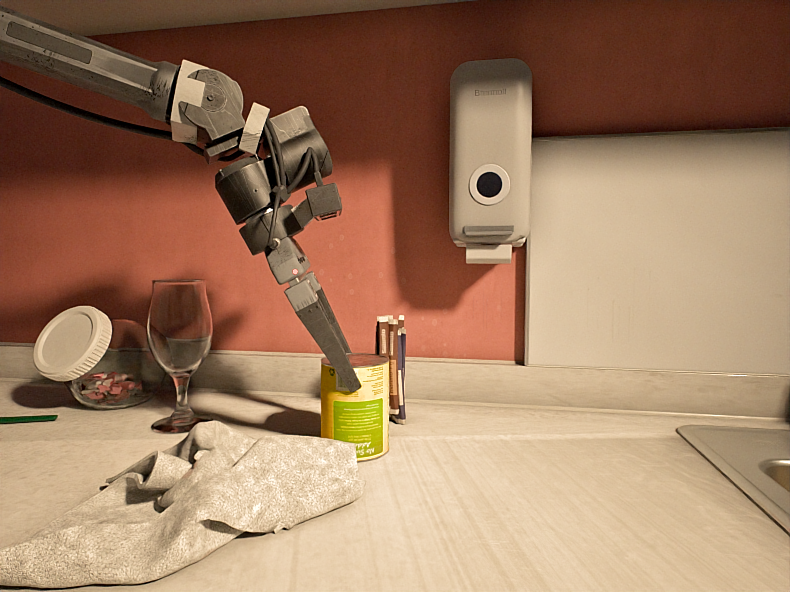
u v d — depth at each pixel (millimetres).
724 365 671
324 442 445
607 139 682
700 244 668
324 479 405
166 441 580
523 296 729
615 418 670
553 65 704
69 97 846
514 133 612
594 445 571
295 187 523
